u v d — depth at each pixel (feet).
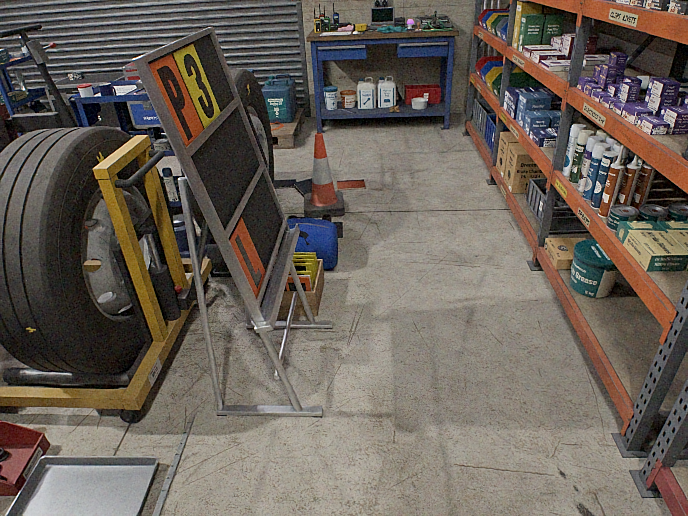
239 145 5.581
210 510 5.042
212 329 7.589
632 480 5.081
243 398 6.351
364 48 14.421
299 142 15.191
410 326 7.429
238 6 15.856
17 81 17.555
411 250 9.332
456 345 7.020
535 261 8.555
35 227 4.848
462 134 15.128
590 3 6.103
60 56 17.004
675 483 4.551
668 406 5.335
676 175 4.413
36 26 7.941
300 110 16.689
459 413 5.976
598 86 6.354
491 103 11.558
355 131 15.881
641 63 7.795
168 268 7.184
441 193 11.475
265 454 5.605
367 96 15.802
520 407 6.004
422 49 14.352
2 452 5.618
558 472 5.218
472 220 10.254
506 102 10.502
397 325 7.464
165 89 4.050
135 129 17.177
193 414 6.134
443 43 14.151
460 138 14.809
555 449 5.465
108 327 5.959
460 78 16.519
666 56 7.098
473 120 14.580
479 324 7.389
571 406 5.972
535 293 7.982
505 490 5.077
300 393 6.381
